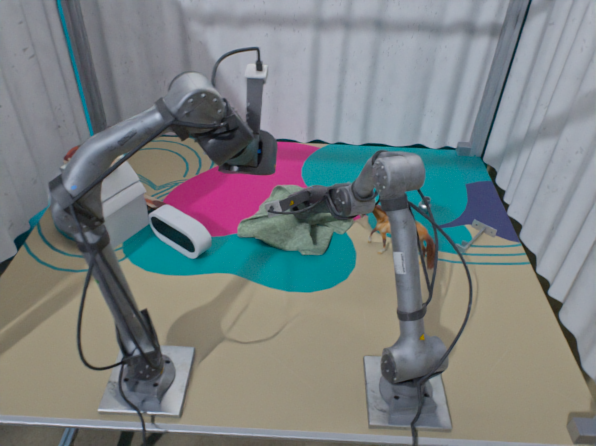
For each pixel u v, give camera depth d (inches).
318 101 67.80
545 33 52.59
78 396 39.53
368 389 40.05
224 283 49.35
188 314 46.21
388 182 33.70
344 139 70.71
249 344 43.83
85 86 64.77
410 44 61.80
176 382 40.04
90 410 38.65
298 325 45.60
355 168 65.91
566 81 48.37
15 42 50.80
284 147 69.48
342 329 45.39
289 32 61.79
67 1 58.52
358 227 56.58
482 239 55.60
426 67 63.86
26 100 53.85
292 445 72.07
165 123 27.01
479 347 44.29
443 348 36.87
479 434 38.06
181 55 64.48
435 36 61.48
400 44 62.20
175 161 65.96
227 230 55.53
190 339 44.06
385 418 38.18
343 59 63.31
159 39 62.72
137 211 53.63
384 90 66.13
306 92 65.91
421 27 60.43
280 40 62.42
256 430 38.06
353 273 50.93
